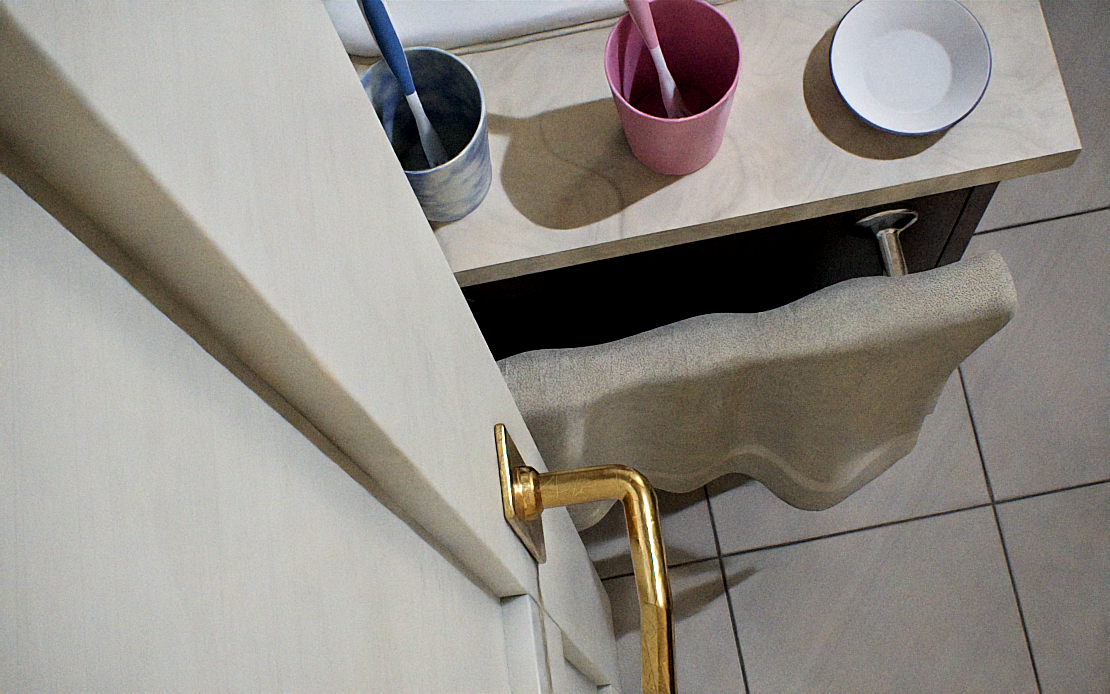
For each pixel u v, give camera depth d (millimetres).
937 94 930
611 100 955
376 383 395
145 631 238
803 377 1084
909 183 928
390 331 430
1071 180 1813
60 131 209
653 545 713
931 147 930
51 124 207
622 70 896
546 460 1100
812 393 1118
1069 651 1677
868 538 1726
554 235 935
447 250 938
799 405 1164
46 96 199
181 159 243
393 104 905
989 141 928
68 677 205
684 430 1134
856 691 1685
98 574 221
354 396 363
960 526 1721
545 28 962
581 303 1106
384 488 463
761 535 1736
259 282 284
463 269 934
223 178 268
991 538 1715
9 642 188
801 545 1730
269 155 307
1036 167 941
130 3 228
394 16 957
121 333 247
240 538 299
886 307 1010
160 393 262
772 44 956
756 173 935
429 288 529
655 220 932
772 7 962
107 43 214
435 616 532
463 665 583
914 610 1702
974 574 1707
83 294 232
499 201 943
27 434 203
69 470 216
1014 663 1679
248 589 300
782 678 1695
